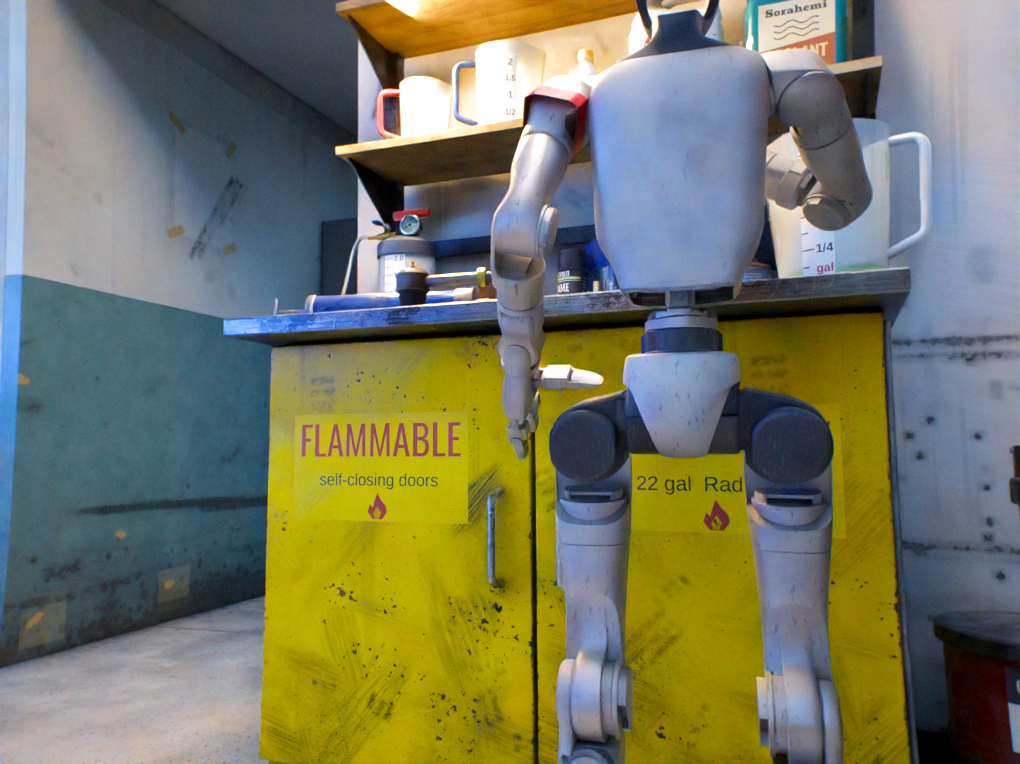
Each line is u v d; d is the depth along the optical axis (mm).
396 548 1516
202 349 3453
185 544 3329
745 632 1288
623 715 1011
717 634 1302
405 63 2262
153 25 3296
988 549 1683
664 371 970
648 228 982
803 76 975
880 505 1234
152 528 3174
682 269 971
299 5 3325
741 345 1323
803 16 1666
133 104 3178
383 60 2139
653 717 1328
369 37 2077
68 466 2845
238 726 2009
